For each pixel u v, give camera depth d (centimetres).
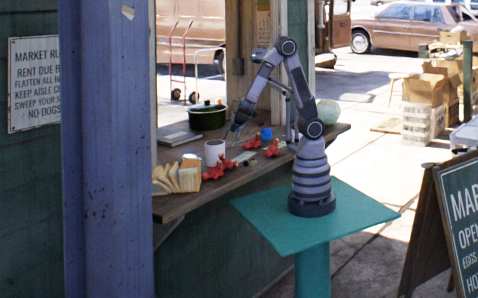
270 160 238.9
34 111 174.4
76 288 168.7
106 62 162.5
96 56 165.1
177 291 230.8
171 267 228.8
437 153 523.6
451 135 402.8
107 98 162.7
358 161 501.6
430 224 255.1
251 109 197.5
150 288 163.8
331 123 296.5
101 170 165.3
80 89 169.6
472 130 421.0
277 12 297.3
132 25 157.4
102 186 165.3
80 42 169.3
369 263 316.4
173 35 990.4
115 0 152.2
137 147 159.2
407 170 476.0
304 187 204.2
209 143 233.5
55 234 182.3
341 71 1037.0
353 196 222.3
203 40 949.6
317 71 1039.5
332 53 1008.8
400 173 468.5
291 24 307.9
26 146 173.8
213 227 250.9
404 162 497.7
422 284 293.6
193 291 240.1
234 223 263.7
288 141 230.0
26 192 173.8
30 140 175.1
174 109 723.3
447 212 231.0
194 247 239.7
